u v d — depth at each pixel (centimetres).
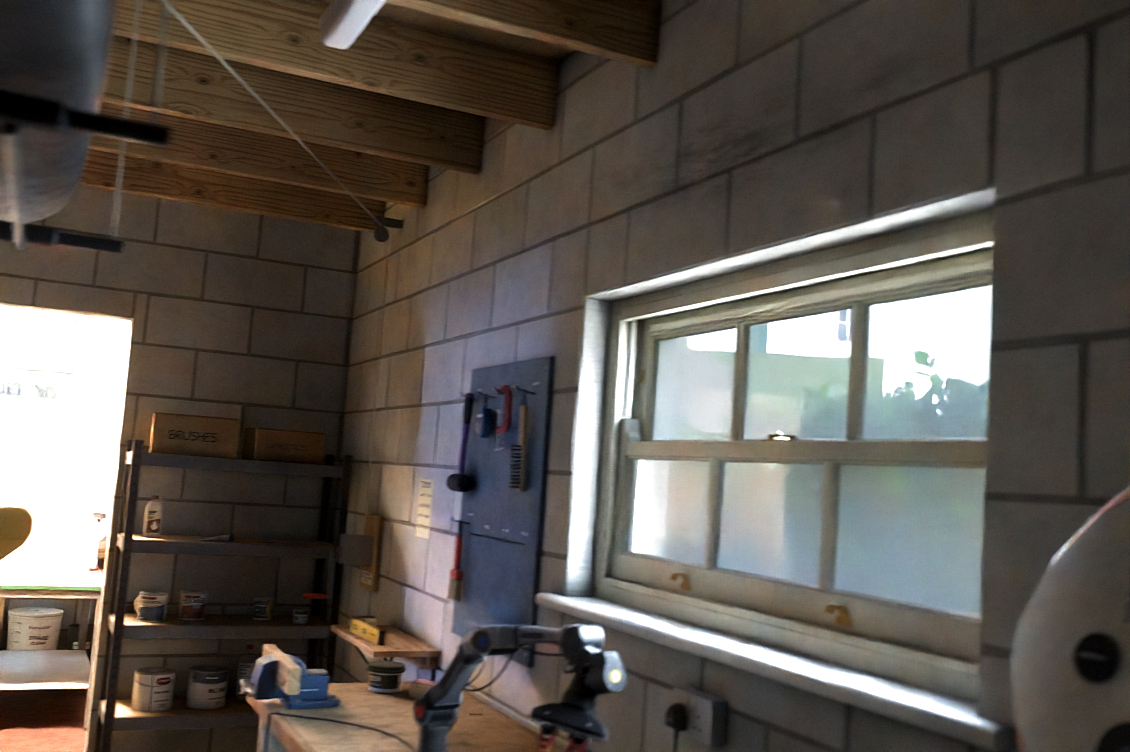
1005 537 158.9
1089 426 148.2
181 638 443.3
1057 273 155.5
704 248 241.6
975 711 164.4
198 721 444.3
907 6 189.9
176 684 476.7
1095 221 150.7
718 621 237.1
